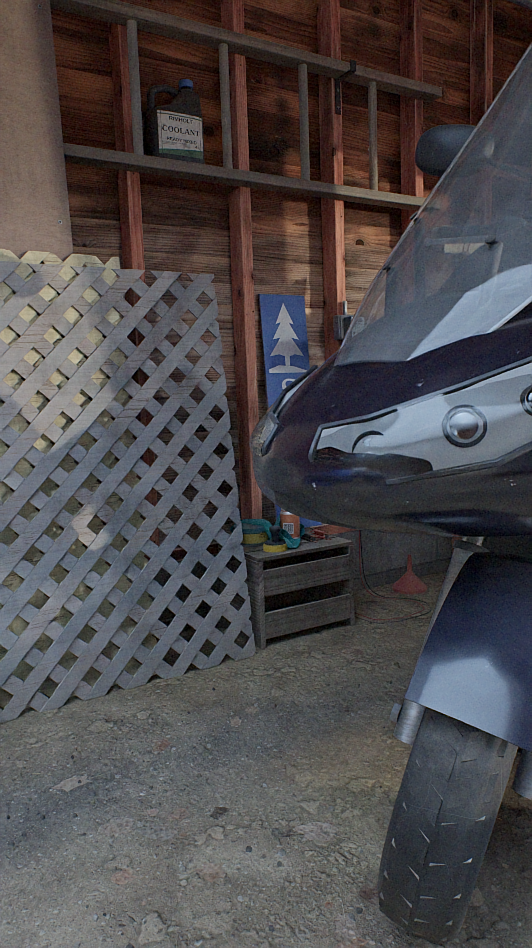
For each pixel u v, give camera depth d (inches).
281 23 97.39
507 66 121.15
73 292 75.11
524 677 32.45
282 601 99.96
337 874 45.93
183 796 55.62
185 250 93.04
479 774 32.07
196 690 74.93
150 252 90.57
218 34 85.70
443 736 33.09
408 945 39.88
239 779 57.69
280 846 48.89
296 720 67.67
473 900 43.06
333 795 54.84
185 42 90.28
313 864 46.95
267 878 45.77
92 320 76.02
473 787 32.02
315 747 62.41
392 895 34.79
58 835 51.20
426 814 32.66
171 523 79.67
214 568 81.87
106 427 77.43
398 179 110.90
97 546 74.87
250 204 93.36
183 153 86.73
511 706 31.83
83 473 74.55
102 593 74.86
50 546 72.57
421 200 105.18
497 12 118.63
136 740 64.75
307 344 103.01
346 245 106.55
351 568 92.43
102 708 71.47
